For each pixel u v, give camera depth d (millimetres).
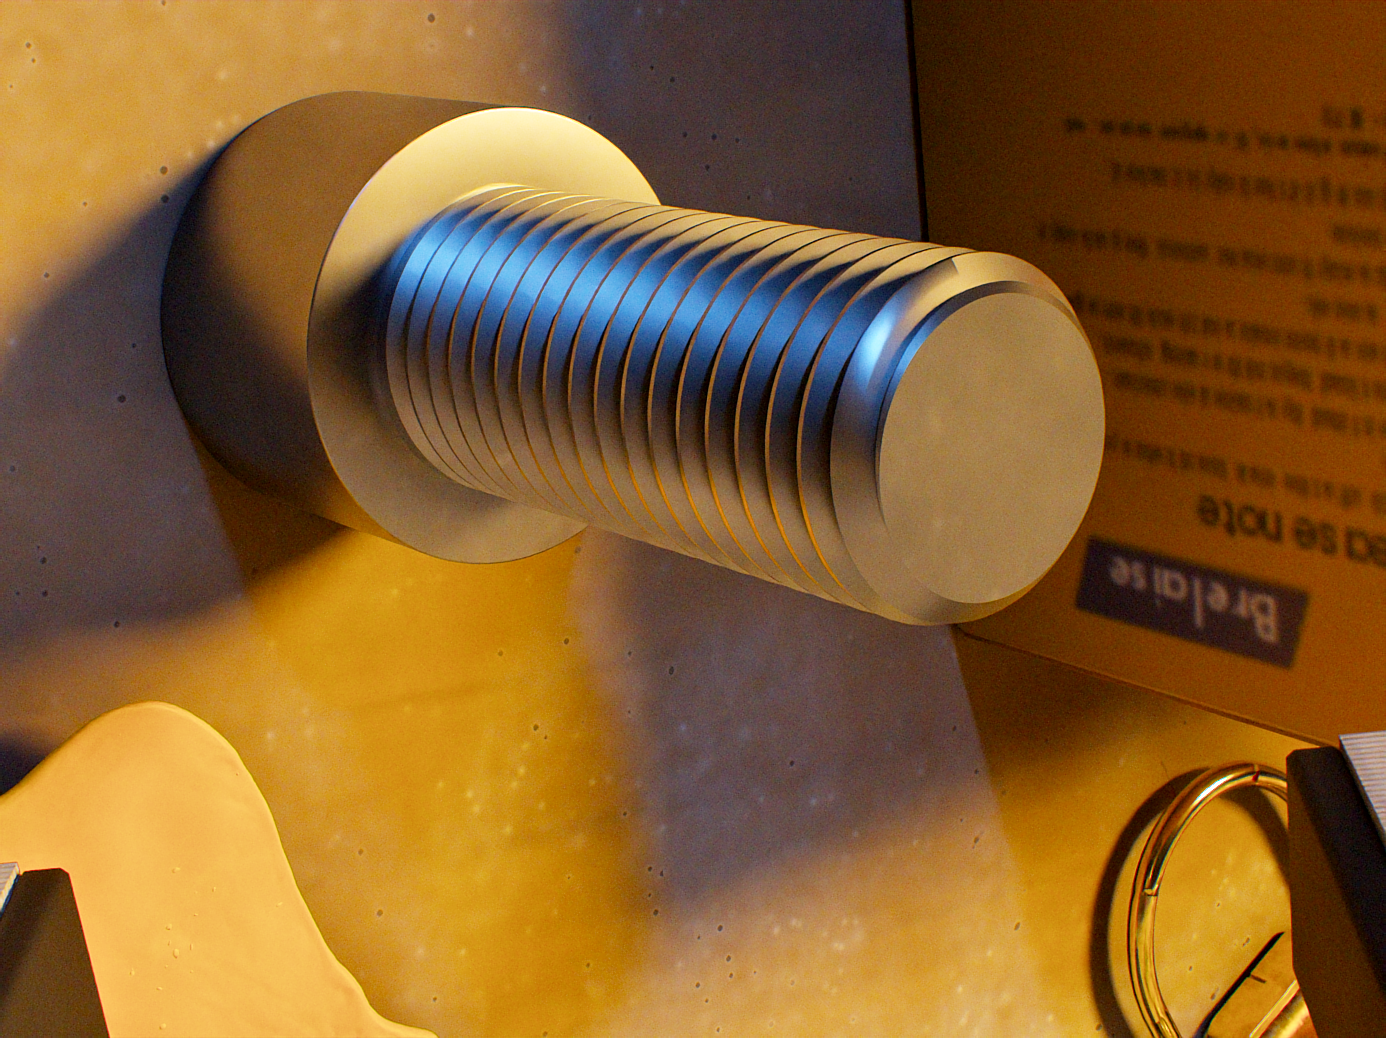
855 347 131
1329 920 89
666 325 143
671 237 149
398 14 183
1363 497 186
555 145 169
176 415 178
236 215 170
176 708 173
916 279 131
